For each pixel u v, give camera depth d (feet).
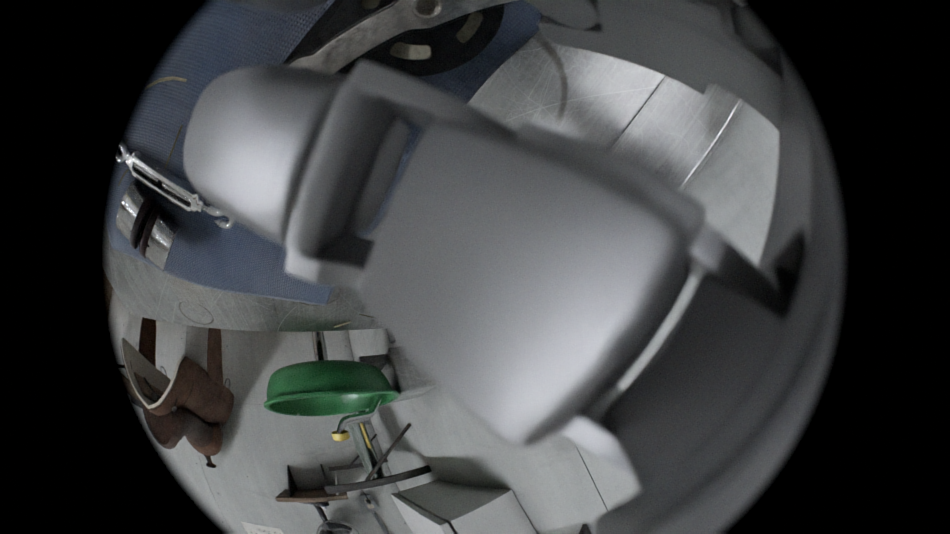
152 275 0.221
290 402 1.252
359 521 1.936
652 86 0.490
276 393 0.871
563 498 0.715
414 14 0.183
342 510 1.967
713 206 0.462
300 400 1.357
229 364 2.532
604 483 0.595
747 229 0.367
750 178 0.338
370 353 3.094
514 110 0.471
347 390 1.020
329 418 3.200
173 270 0.287
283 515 1.179
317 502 1.539
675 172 0.503
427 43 0.229
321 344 1.458
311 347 3.913
